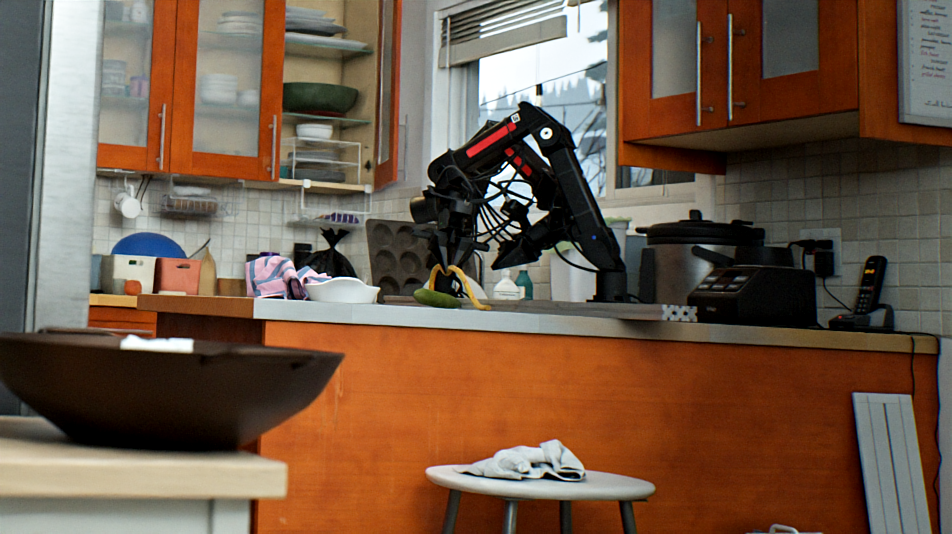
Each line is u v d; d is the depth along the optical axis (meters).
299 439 2.495
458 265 3.203
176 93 5.179
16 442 1.221
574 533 2.653
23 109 1.595
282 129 5.651
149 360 1.141
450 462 2.585
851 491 2.869
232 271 5.527
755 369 2.824
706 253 3.300
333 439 2.516
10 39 1.599
